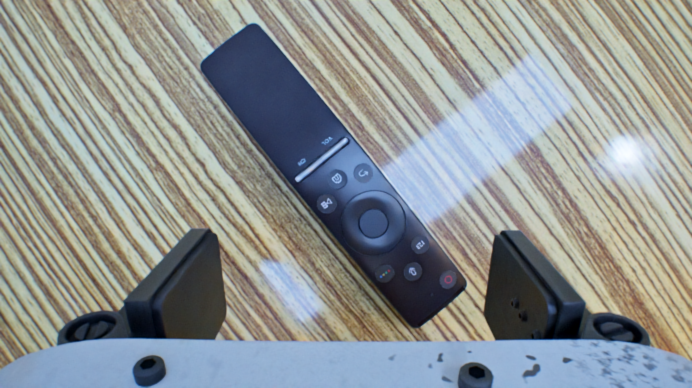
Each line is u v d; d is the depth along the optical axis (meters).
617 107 0.205
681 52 0.208
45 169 0.195
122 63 0.198
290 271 0.198
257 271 0.197
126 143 0.197
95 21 0.198
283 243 0.198
